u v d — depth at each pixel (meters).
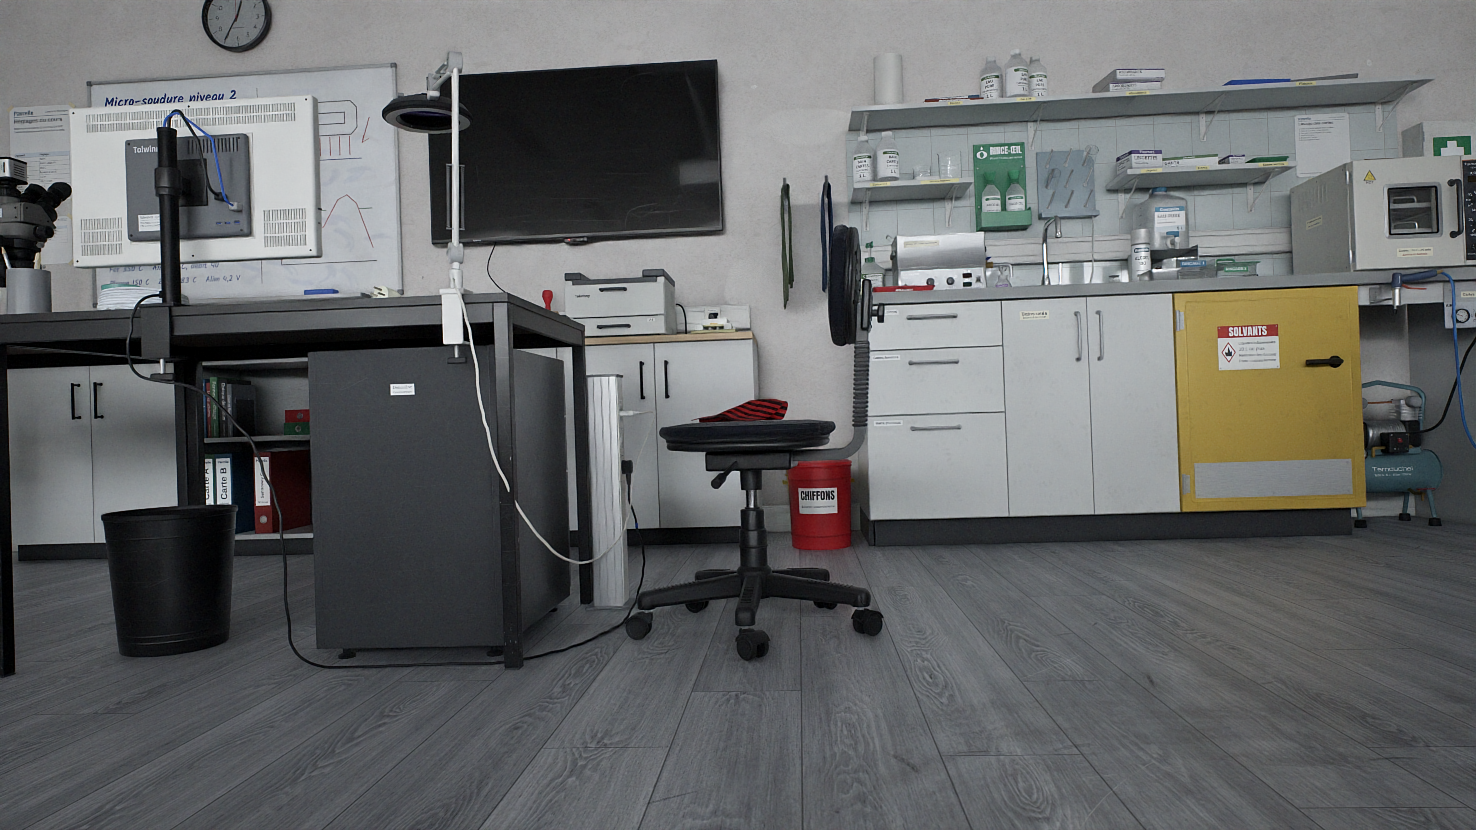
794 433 1.917
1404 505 3.570
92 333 1.898
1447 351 3.490
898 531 3.351
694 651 1.930
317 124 2.011
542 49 4.012
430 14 4.047
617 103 3.899
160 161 1.917
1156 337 3.227
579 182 3.907
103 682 1.843
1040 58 3.868
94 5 4.152
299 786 1.266
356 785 1.262
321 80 4.065
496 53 4.026
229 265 4.088
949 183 3.639
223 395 3.707
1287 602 2.204
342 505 1.935
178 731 1.520
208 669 1.917
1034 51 3.870
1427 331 3.597
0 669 1.905
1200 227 3.814
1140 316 3.231
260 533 3.682
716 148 3.869
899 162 3.899
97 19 4.150
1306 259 3.591
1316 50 3.793
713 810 1.143
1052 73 3.865
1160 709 1.464
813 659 1.834
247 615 2.477
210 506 2.278
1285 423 3.185
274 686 1.771
